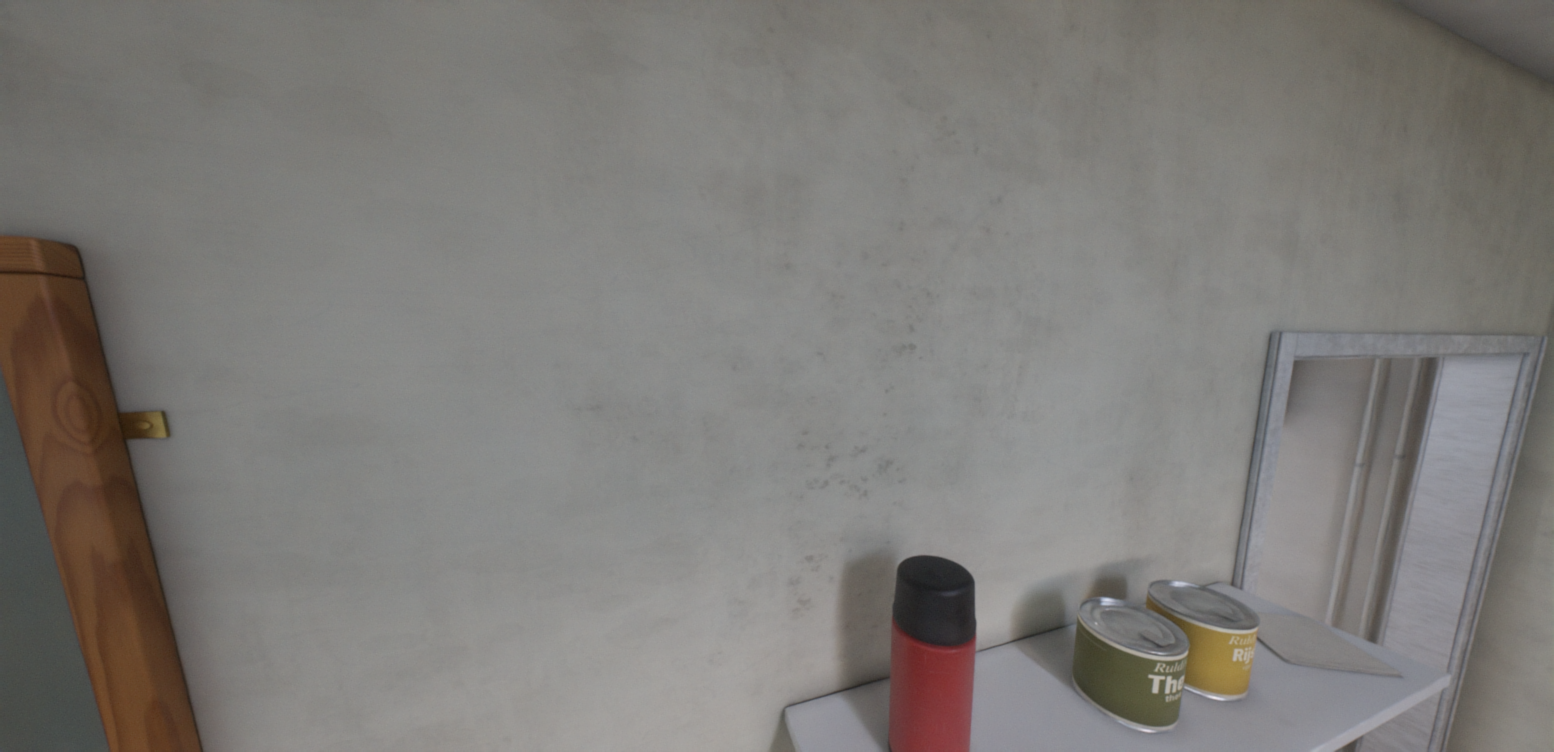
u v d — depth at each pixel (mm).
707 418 399
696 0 349
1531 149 875
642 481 387
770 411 418
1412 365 1231
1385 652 545
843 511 460
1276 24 577
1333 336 707
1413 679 500
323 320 301
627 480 383
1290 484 1483
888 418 463
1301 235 660
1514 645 1107
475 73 309
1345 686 491
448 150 310
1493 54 774
